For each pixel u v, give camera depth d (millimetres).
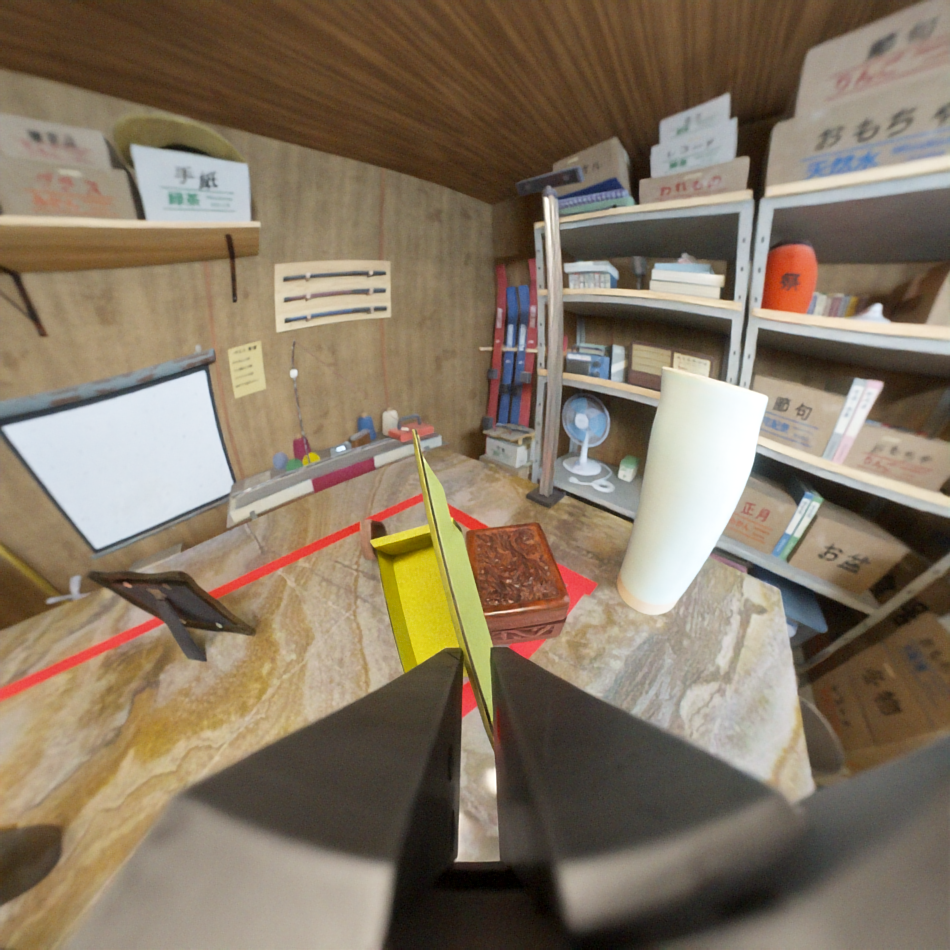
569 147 667
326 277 979
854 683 288
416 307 1412
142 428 610
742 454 169
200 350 711
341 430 1400
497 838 99
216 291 657
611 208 660
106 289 361
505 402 1941
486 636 167
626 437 1464
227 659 213
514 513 534
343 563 410
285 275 836
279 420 1131
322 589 356
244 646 238
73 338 337
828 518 460
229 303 723
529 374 1676
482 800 127
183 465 800
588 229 771
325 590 355
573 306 1107
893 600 283
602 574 377
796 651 573
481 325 1783
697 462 197
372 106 445
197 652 194
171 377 650
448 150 739
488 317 1795
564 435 1797
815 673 497
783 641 185
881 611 308
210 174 332
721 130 294
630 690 207
